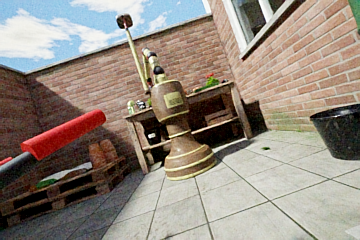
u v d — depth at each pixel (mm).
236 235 596
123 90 2709
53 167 2634
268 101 2008
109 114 2685
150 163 2561
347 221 503
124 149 2662
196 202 932
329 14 1041
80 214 1396
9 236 1452
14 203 1767
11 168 201
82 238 963
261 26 2579
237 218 684
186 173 1376
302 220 562
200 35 2771
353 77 1027
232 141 2286
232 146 1994
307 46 1264
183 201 997
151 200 1182
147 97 2708
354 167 762
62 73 2709
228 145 2123
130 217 1027
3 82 2297
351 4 550
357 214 515
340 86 1121
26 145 216
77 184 2097
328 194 644
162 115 1505
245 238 569
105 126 2677
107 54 2733
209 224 709
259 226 601
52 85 2697
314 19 1143
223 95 2627
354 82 1031
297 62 1405
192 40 2762
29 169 217
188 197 1032
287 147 1317
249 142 1900
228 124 2705
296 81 1480
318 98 1318
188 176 1370
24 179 2143
